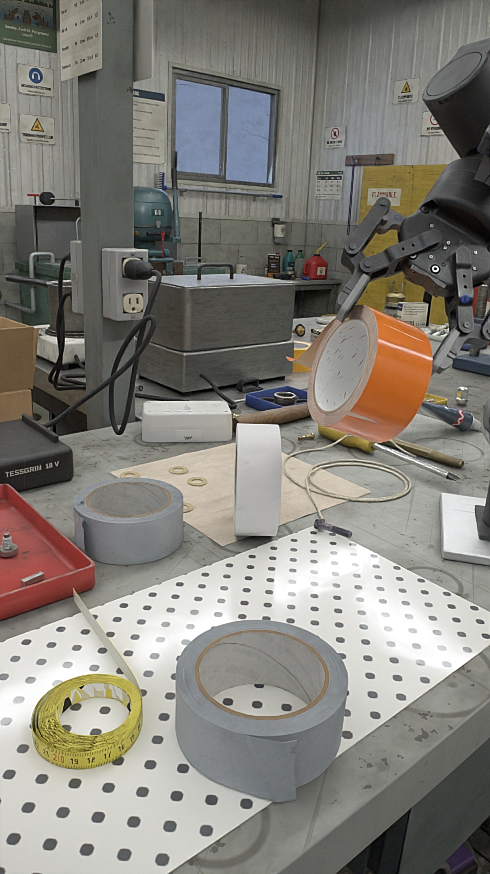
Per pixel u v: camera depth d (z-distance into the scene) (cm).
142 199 363.4
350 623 52.8
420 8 456.5
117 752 38.1
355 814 35.7
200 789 36.4
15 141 401.7
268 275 548.2
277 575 59.6
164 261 374.2
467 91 46.7
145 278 88.9
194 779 37.1
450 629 52.5
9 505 70.4
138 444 92.2
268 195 538.5
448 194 49.0
